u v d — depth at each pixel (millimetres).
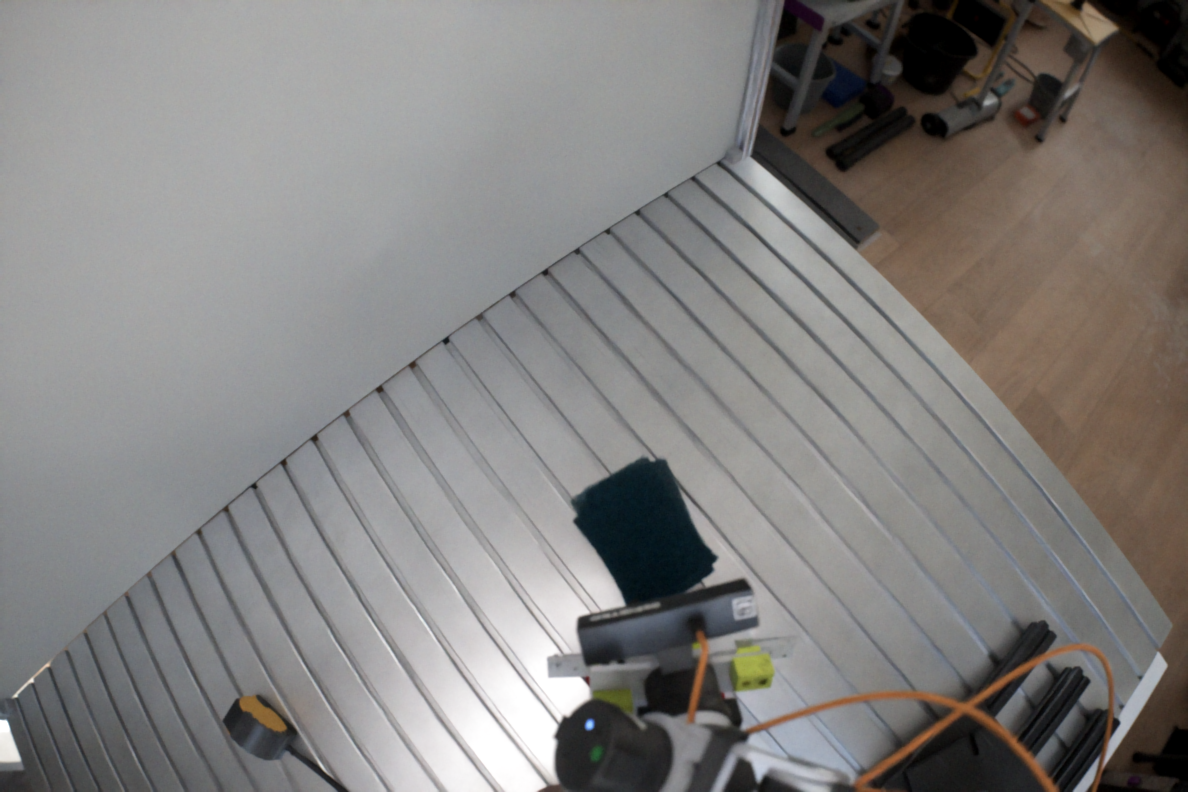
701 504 697
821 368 758
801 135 1920
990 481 710
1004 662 608
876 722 612
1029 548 668
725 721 419
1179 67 2235
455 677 626
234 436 618
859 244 1749
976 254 1755
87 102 272
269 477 707
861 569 678
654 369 757
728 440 724
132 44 270
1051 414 1556
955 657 624
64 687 588
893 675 622
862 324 781
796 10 1513
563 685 625
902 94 2025
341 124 441
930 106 2007
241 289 489
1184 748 1157
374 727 602
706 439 725
